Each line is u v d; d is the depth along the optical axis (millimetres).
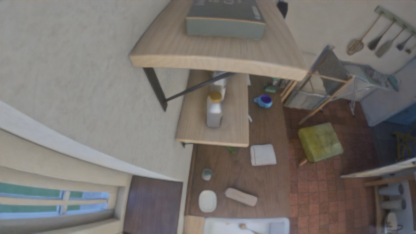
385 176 1671
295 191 1688
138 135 226
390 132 2158
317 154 1468
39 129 87
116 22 128
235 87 559
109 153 154
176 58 169
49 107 76
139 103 219
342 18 1170
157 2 204
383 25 1050
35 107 65
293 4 1181
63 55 79
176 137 459
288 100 1604
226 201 827
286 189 865
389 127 2214
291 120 2161
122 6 128
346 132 2109
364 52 1472
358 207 1546
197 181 875
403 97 1482
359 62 1643
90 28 97
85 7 83
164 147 366
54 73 76
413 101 1326
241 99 535
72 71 92
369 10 972
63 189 314
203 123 484
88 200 420
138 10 161
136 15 160
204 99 527
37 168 213
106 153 148
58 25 67
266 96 1143
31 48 53
